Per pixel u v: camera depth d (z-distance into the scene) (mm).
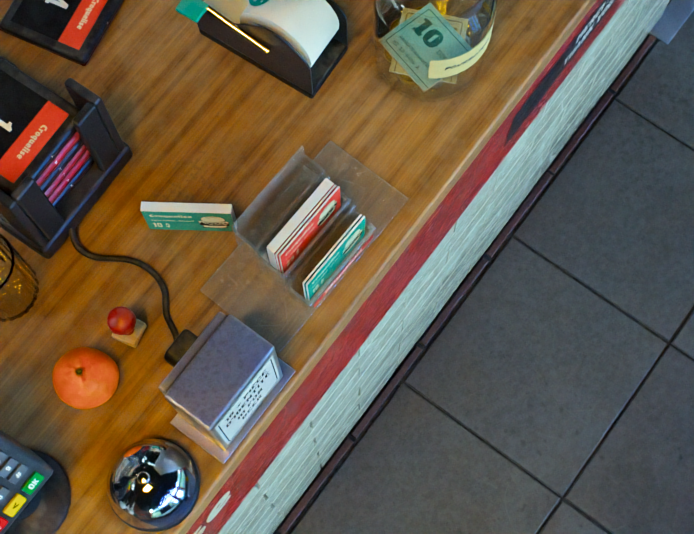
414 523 1978
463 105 1205
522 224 2126
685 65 2210
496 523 1976
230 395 997
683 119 2179
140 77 1220
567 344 2062
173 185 1185
